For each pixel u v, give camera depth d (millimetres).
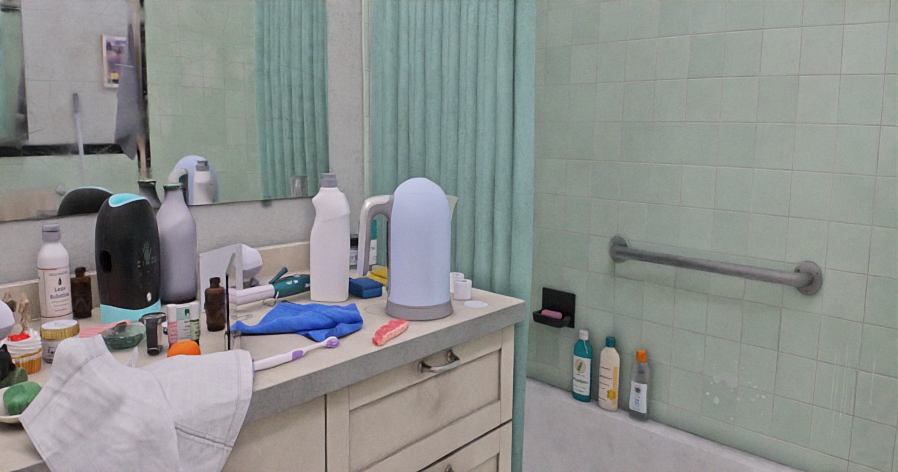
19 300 1271
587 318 2357
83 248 1373
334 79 1834
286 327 1241
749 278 1900
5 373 916
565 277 2406
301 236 1798
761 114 1892
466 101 1635
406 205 1325
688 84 2032
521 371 1601
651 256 2093
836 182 1772
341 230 1454
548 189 2424
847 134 1743
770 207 1898
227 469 978
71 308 1287
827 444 1845
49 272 1240
